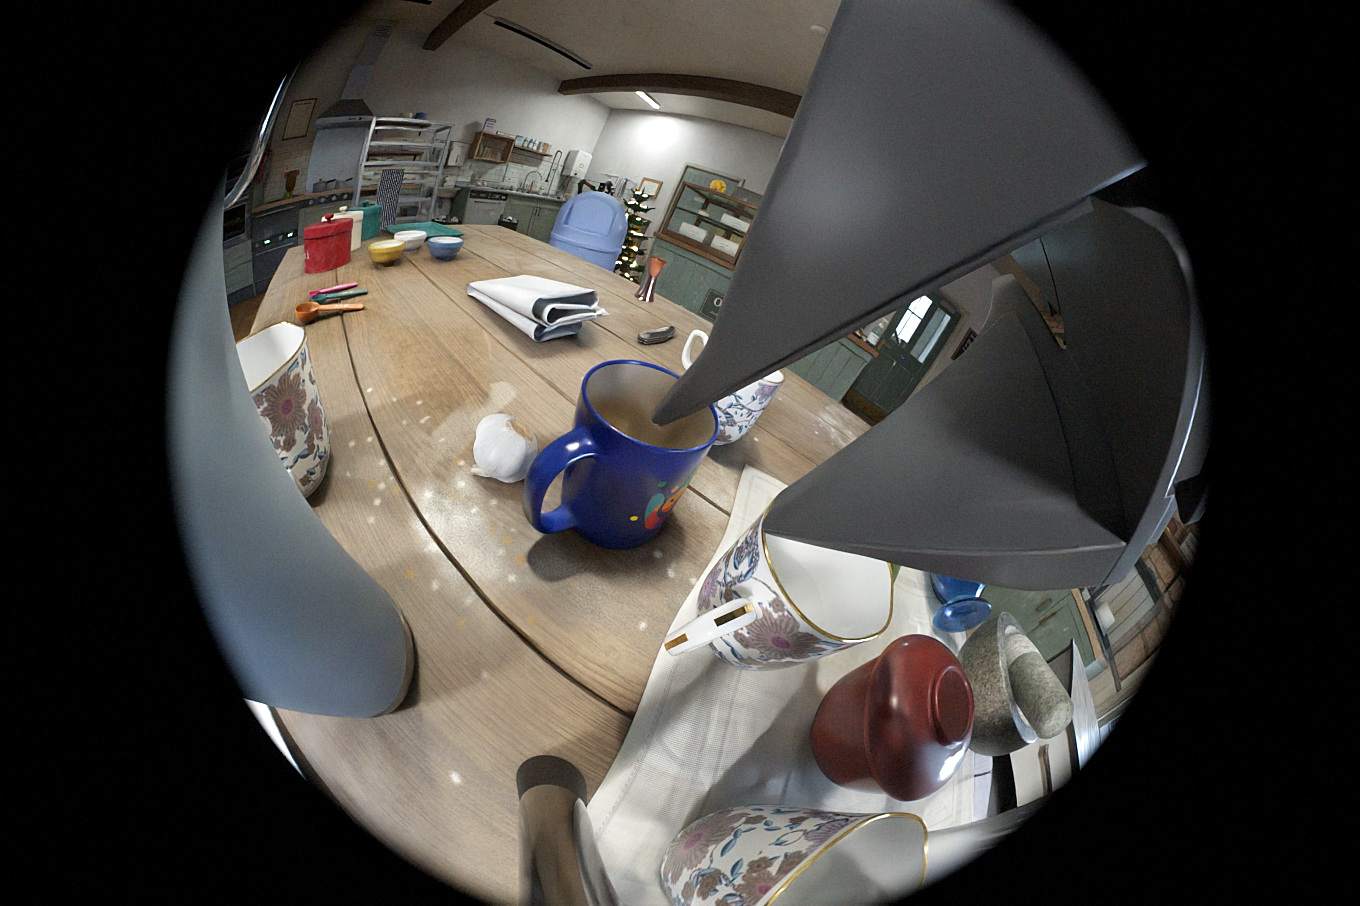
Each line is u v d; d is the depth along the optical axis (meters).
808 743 0.101
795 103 1.665
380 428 0.152
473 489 0.167
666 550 0.200
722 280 1.892
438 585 0.109
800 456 0.387
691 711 0.111
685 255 1.912
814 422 0.505
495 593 0.125
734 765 0.086
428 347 0.244
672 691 0.119
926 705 0.064
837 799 0.060
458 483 0.163
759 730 0.108
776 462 0.350
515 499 0.178
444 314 0.303
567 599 0.143
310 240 0.161
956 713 0.055
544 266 0.623
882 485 0.052
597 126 3.450
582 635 0.130
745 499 0.274
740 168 3.181
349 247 0.266
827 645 0.085
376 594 0.061
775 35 0.858
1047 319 1.681
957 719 0.051
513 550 0.151
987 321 0.054
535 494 0.122
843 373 1.778
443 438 0.181
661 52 1.445
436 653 0.080
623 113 3.313
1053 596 0.526
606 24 0.972
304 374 0.067
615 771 0.070
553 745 0.072
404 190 1.543
